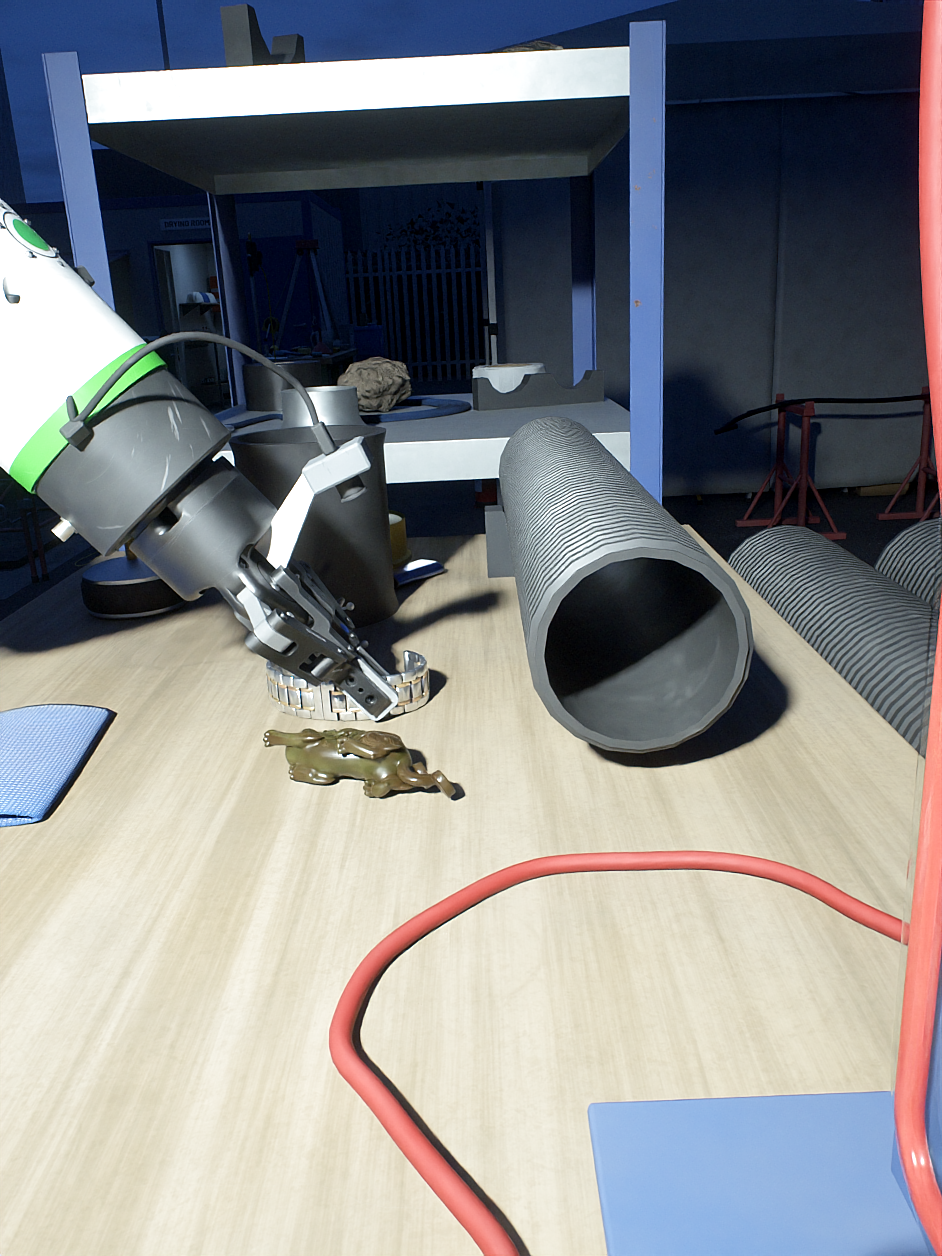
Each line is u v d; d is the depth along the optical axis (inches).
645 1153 11.32
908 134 201.79
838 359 214.84
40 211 465.54
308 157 59.21
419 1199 11.16
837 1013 13.72
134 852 18.83
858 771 20.59
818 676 25.80
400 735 23.46
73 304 20.52
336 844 18.76
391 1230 10.80
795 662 26.86
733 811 19.24
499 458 44.50
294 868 18.01
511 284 210.17
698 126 201.38
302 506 22.41
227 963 15.43
